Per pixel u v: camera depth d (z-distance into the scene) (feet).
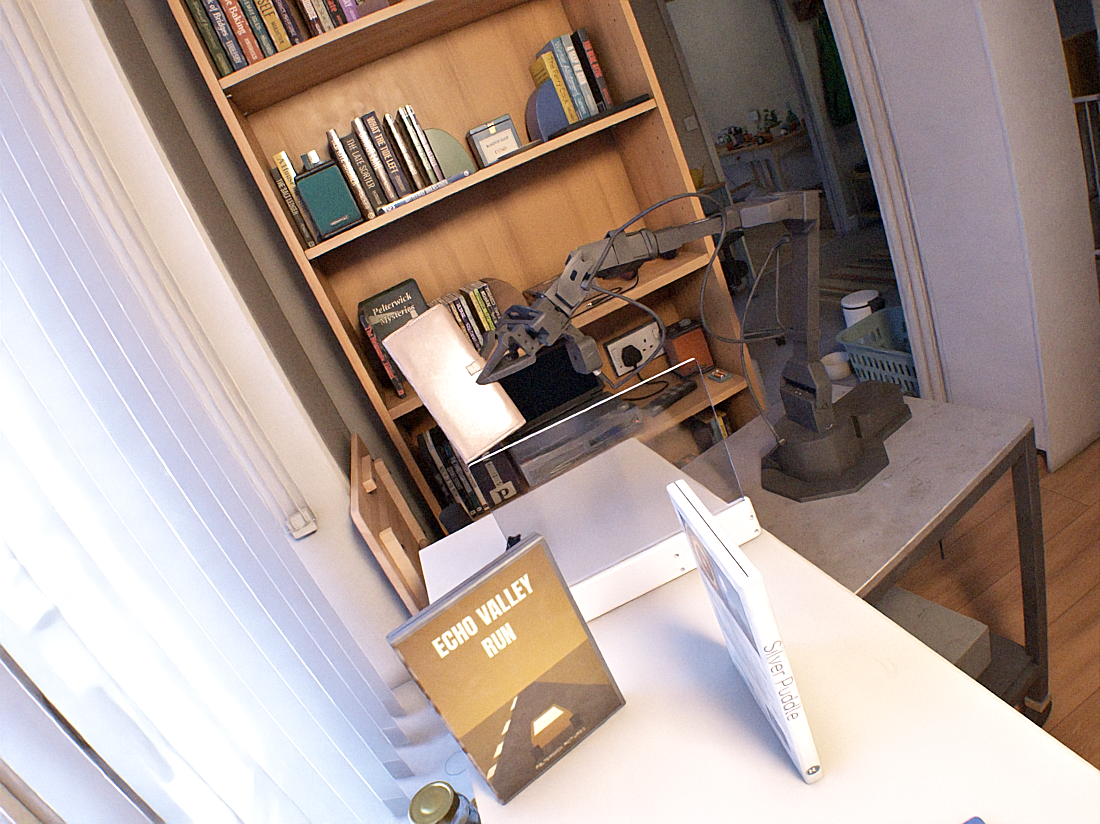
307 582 3.401
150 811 2.008
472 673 1.543
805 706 1.558
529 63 4.769
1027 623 3.555
